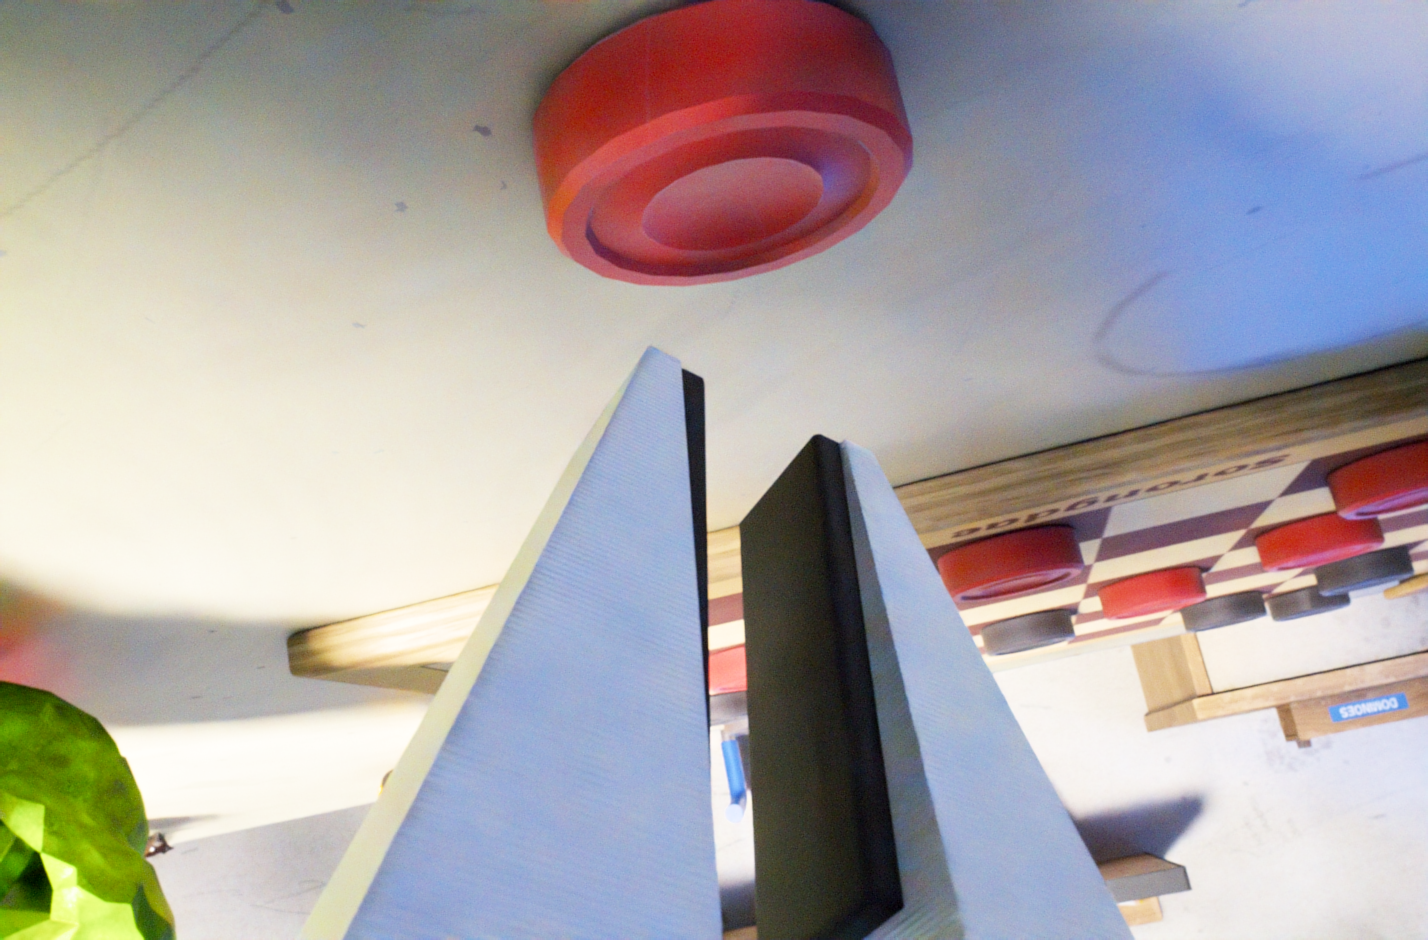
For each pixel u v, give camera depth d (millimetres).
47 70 90
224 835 2256
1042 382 209
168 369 142
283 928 2198
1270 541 344
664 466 66
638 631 55
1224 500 288
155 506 185
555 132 100
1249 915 1914
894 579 70
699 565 64
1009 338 185
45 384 139
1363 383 241
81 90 93
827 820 61
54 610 230
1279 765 1952
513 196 119
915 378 195
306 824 2231
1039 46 112
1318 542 335
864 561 71
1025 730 2034
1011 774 62
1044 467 252
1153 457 248
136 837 245
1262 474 267
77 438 156
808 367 181
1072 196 143
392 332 143
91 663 278
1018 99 120
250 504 193
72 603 228
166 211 111
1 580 206
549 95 101
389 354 149
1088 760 2006
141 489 177
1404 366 240
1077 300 175
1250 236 164
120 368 139
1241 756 1965
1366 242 175
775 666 71
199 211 112
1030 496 252
